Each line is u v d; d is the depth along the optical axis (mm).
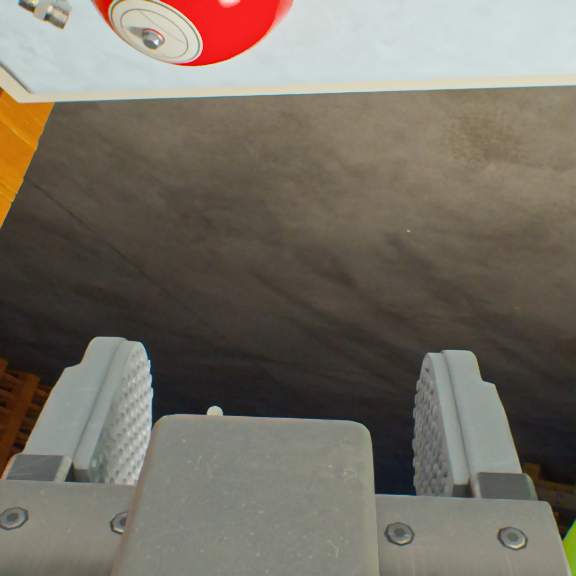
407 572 121
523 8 496
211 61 535
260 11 507
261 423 116
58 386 168
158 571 93
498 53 538
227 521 100
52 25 652
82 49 672
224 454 110
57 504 131
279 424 116
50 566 120
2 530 126
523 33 515
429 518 131
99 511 130
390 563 123
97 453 155
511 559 124
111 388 168
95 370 172
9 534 125
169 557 95
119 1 491
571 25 497
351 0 531
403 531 128
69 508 130
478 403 166
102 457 156
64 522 128
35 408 7832
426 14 523
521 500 135
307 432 115
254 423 116
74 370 173
